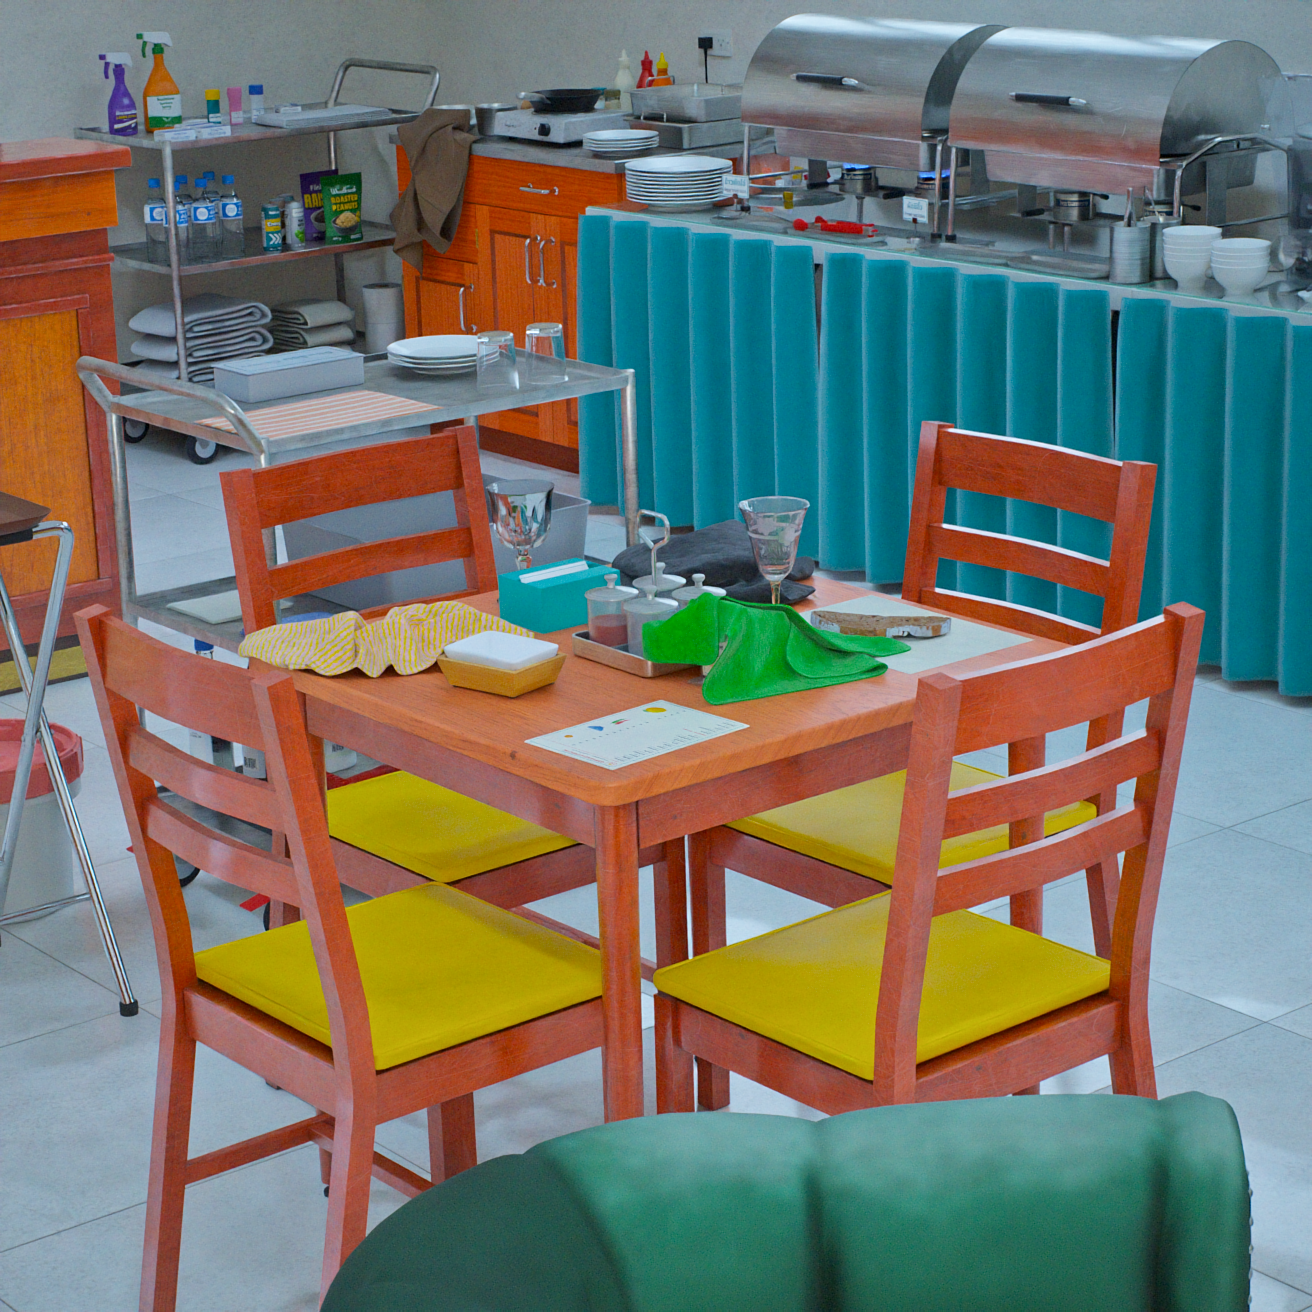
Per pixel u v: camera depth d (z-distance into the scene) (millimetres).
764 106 7202
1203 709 5997
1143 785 3446
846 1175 2412
